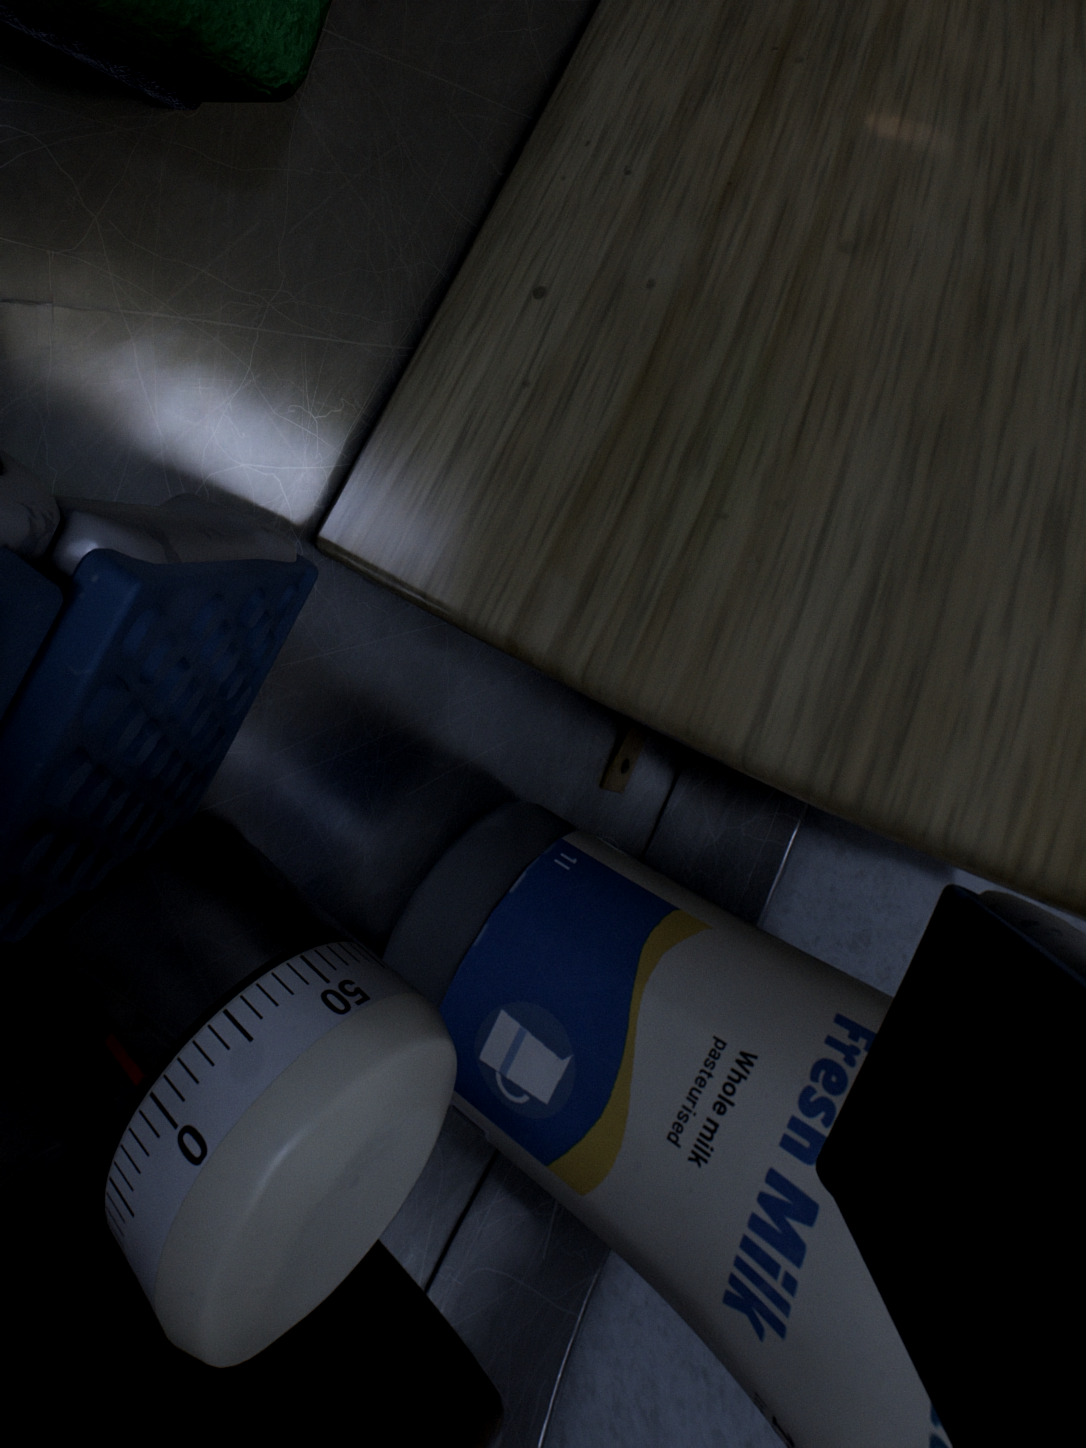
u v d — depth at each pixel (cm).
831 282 13.5
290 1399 11.9
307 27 10.7
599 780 28.9
